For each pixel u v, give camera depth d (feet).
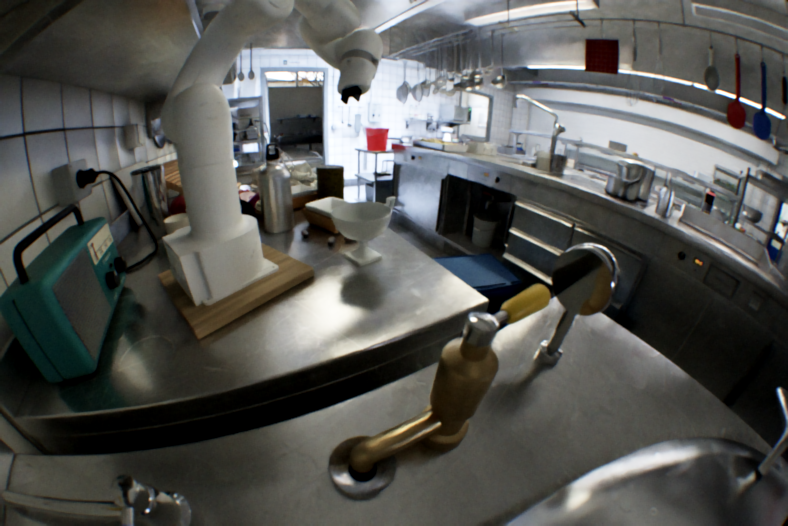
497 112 18.576
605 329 0.985
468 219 7.941
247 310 1.085
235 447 0.572
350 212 1.578
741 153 4.833
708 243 1.977
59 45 0.416
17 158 0.531
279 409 0.894
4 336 0.412
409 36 8.326
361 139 14.979
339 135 14.286
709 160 6.987
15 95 0.388
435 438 0.586
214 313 0.993
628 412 0.592
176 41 1.017
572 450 0.537
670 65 2.973
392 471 0.530
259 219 2.096
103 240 0.947
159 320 0.982
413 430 0.535
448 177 7.217
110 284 0.922
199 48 0.978
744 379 1.195
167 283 1.158
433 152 7.283
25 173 0.617
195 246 0.993
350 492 0.477
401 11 4.761
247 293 1.133
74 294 0.609
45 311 0.449
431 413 0.575
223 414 0.780
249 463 0.538
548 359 0.840
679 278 2.514
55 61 0.505
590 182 4.911
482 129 29.080
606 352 0.859
